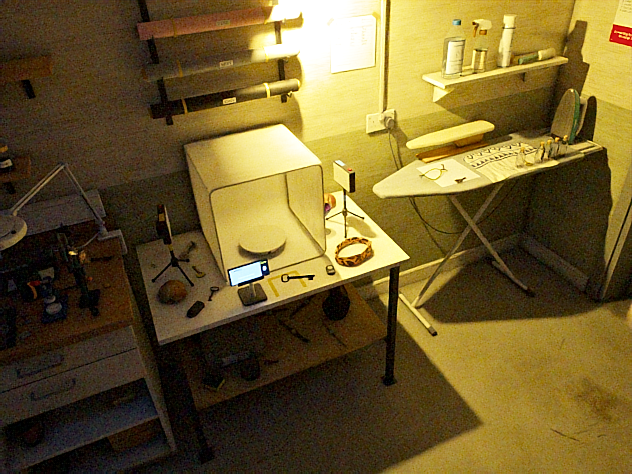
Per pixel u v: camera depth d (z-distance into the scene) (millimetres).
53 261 1835
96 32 1686
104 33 1697
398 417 2273
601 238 2694
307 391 2416
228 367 2189
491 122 2640
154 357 2435
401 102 2339
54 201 1884
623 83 2344
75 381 1657
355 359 2566
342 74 2140
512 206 3070
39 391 1633
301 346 2270
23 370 1568
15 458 1819
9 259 1732
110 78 1775
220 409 2356
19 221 1460
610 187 2558
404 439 2182
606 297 2798
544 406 2284
